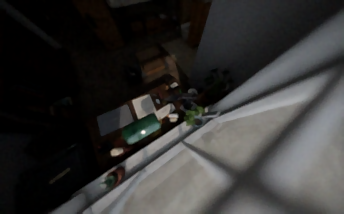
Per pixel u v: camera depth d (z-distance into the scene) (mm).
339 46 168
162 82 1894
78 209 427
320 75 180
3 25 1057
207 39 983
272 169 79
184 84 1902
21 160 907
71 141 981
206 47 1048
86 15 1547
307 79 200
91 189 498
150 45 2315
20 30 1236
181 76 1986
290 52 223
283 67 244
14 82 1055
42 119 736
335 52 174
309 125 97
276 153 86
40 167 612
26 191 548
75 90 1622
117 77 1876
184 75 1994
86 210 421
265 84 299
